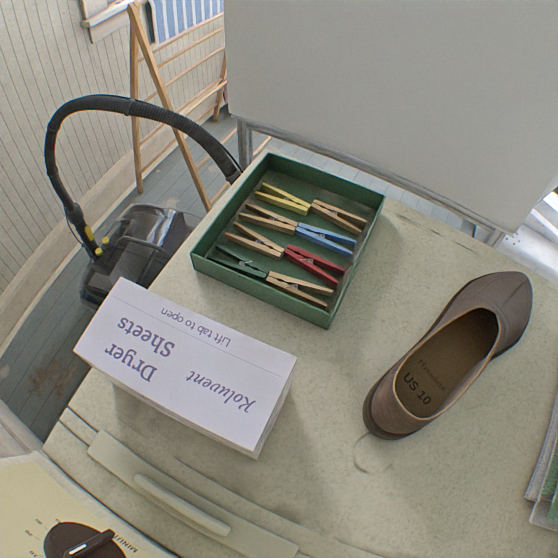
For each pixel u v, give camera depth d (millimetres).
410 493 320
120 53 1226
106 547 218
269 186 494
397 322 417
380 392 318
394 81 628
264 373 282
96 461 324
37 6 741
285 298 393
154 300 309
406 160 767
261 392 274
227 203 450
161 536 290
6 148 969
